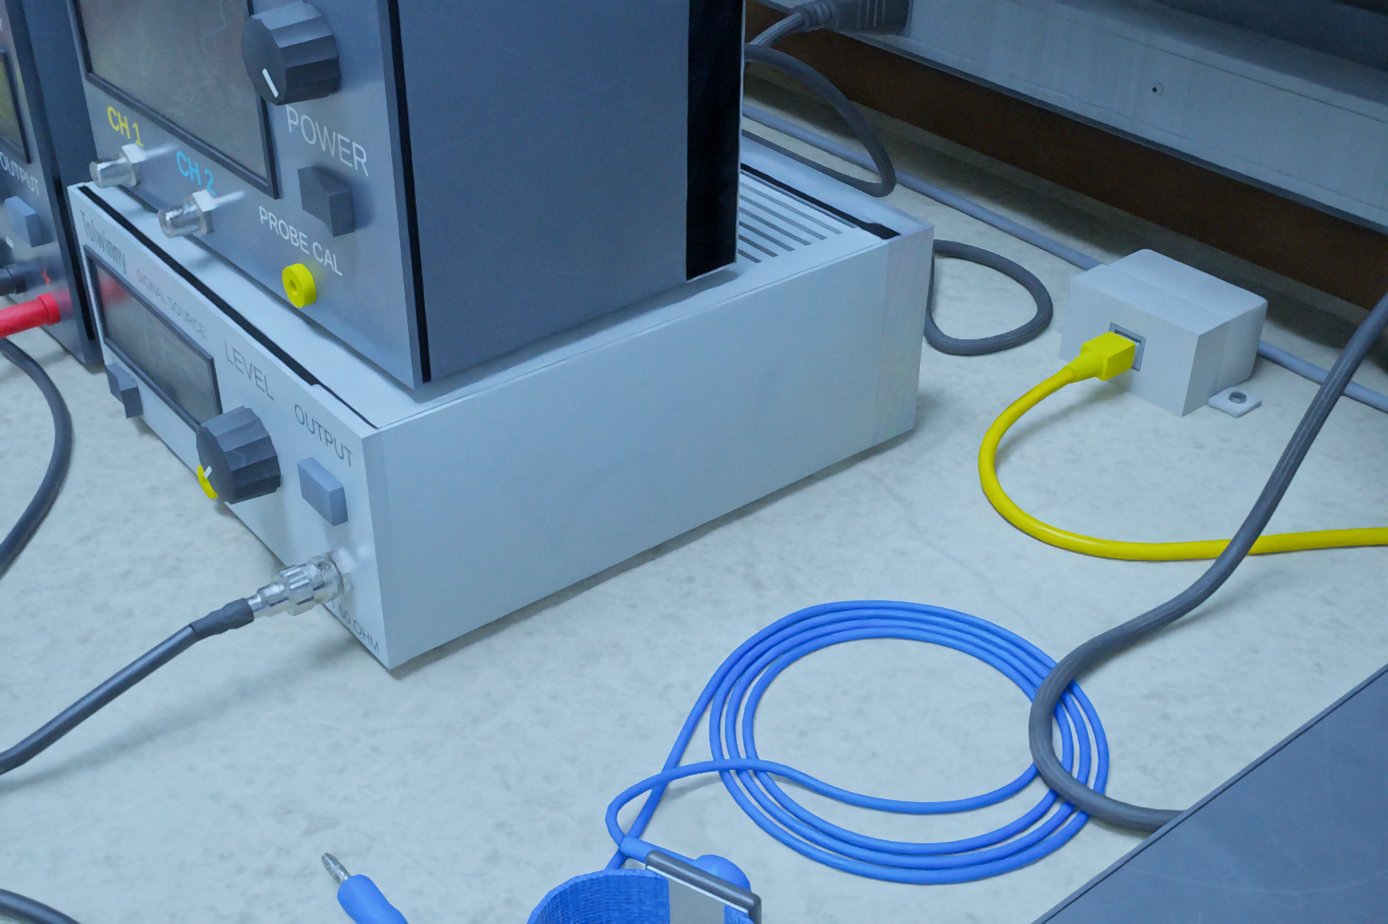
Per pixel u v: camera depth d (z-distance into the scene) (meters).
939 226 0.762
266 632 0.507
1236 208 0.749
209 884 0.421
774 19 0.947
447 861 0.429
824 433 0.568
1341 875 0.303
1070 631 0.512
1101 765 0.458
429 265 0.434
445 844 0.434
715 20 0.465
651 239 0.486
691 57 0.465
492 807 0.445
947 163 0.825
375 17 0.392
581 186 0.458
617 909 0.405
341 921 0.412
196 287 0.511
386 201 0.421
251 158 0.473
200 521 0.556
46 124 0.582
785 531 0.556
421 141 0.415
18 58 0.565
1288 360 0.650
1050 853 0.434
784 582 0.532
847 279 0.539
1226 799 0.319
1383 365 0.657
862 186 0.769
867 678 0.492
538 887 0.422
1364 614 0.521
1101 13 0.647
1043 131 0.822
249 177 0.476
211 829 0.437
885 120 0.874
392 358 0.452
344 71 0.413
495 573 0.495
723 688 0.483
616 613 0.517
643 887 0.400
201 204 0.511
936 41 0.716
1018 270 0.712
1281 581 0.536
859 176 0.810
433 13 0.401
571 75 0.439
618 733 0.471
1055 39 0.665
